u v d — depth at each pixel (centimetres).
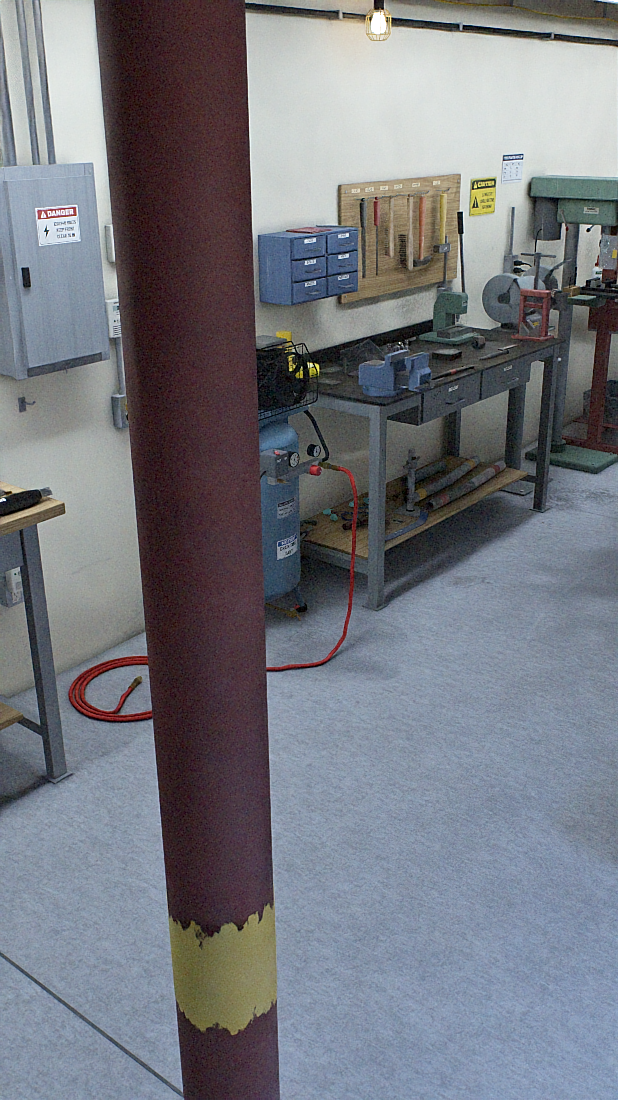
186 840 80.1
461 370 441.4
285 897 273.1
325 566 471.8
